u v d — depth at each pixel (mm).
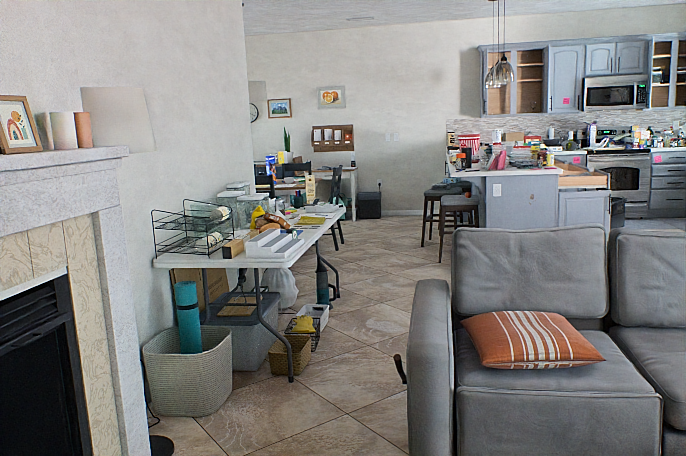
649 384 2047
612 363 2181
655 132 7320
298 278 5265
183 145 3440
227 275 4117
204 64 3765
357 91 8242
